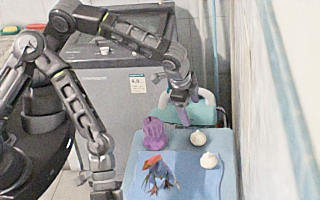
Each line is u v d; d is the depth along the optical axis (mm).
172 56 1180
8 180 1210
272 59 449
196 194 1327
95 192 1078
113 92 2118
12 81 1155
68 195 2535
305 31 309
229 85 2788
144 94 2104
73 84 1141
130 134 2262
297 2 337
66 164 2708
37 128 1442
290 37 377
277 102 419
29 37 1152
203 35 2532
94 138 1113
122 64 2014
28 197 1256
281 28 431
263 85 558
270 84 475
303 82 323
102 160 1107
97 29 1205
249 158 927
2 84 1154
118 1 2537
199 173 1402
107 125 2244
